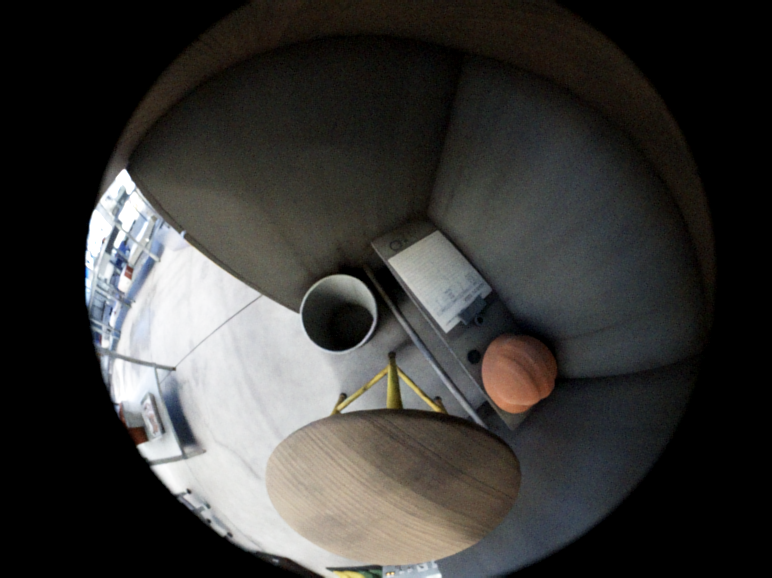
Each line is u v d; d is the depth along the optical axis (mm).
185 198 119
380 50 126
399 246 586
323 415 575
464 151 358
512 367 349
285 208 293
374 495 81
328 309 687
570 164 177
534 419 333
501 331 490
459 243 584
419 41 123
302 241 393
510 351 384
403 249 577
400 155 359
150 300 542
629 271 145
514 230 370
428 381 679
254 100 103
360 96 194
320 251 467
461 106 274
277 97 123
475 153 337
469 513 65
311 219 361
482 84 198
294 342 696
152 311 514
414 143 347
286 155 211
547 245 307
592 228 196
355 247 560
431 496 83
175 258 774
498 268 482
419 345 574
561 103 117
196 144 83
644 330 117
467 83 218
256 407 526
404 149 349
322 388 628
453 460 103
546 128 173
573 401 265
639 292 128
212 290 732
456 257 579
